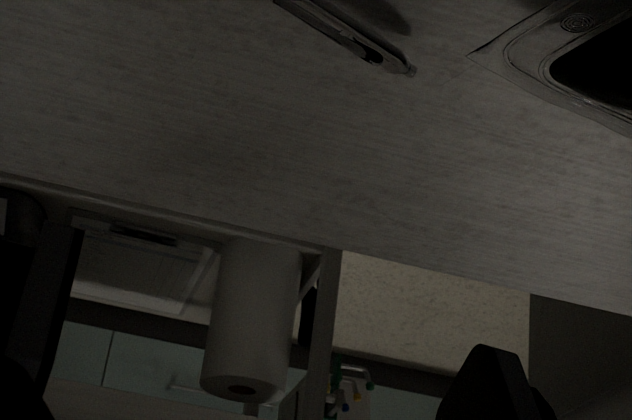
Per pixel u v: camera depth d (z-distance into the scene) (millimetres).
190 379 3065
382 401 3201
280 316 1439
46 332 142
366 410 1577
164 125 470
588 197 482
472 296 2798
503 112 429
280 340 1427
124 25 407
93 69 437
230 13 393
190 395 3044
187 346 3107
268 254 1467
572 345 1724
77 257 160
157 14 398
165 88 443
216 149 484
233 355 1395
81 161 509
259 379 1384
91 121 475
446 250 548
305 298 1778
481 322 2949
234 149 482
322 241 557
